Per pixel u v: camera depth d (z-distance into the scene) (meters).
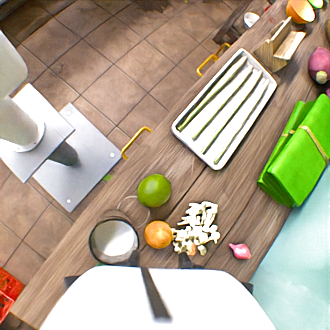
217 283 0.103
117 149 1.192
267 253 0.514
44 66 1.113
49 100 1.115
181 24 1.381
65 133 0.555
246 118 0.498
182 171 0.460
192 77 1.369
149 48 1.302
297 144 0.431
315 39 0.645
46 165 1.079
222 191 0.483
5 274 0.969
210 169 0.478
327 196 0.464
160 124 0.454
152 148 0.446
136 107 1.253
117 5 1.261
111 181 0.419
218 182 0.482
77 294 0.079
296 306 0.338
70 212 1.099
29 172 0.521
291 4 0.559
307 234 0.445
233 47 0.525
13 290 0.879
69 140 1.122
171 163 0.455
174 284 0.097
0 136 0.382
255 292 0.449
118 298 0.077
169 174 0.452
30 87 0.532
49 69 1.121
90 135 1.156
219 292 0.089
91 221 0.402
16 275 0.990
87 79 1.183
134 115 1.247
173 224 0.447
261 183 0.510
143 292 0.085
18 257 1.005
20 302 0.345
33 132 0.494
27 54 1.084
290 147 0.430
